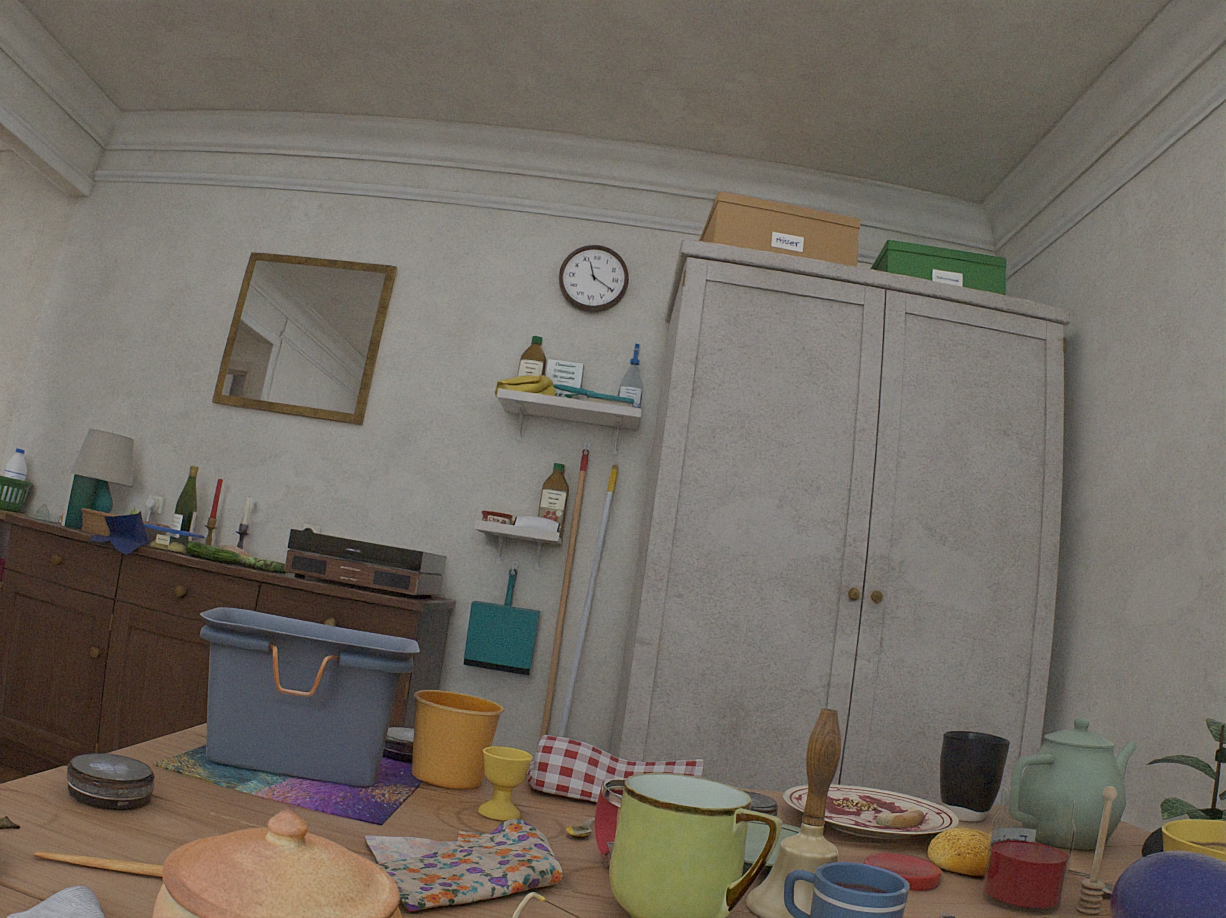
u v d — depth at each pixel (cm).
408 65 239.8
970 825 78.7
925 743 191.1
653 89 239.4
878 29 193.8
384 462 261.6
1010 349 211.8
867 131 242.4
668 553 198.6
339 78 249.5
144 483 258.3
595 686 249.3
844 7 188.1
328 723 65.3
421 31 221.4
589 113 257.8
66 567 206.3
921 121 231.0
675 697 192.6
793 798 79.9
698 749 190.2
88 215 278.2
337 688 65.6
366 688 66.3
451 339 270.2
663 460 203.0
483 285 274.2
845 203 279.0
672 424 204.8
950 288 212.9
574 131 270.4
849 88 222.2
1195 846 47.0
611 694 248.9
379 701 66.5
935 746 190.9
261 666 63.8
